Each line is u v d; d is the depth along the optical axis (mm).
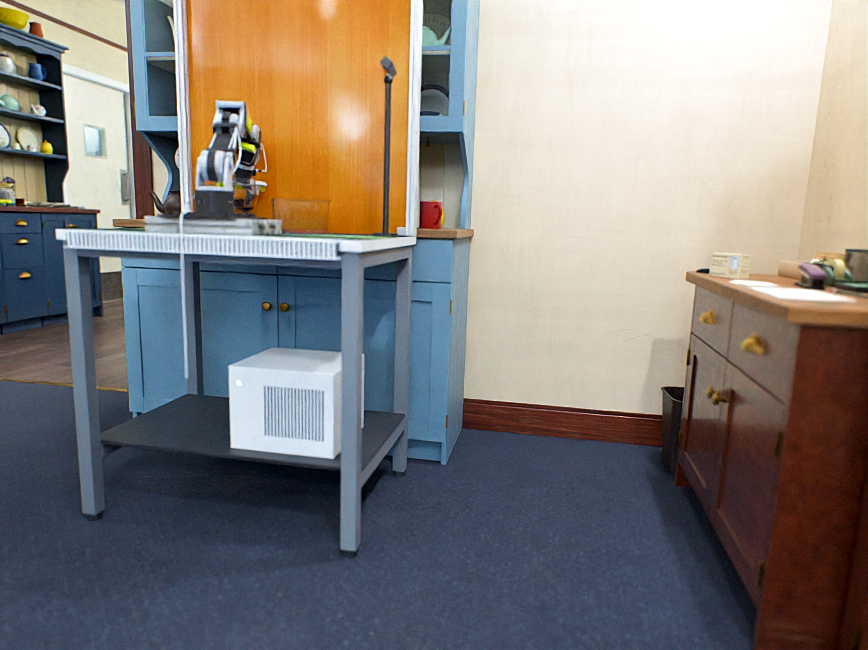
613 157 2381
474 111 2418
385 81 1736
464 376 2642
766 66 2229
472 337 2607
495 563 1618
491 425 2642
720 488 1631
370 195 2051
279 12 2012
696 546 1736
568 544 1725
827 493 1216
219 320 2331
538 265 2504
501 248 2522
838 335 1165
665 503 2001
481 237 2530
